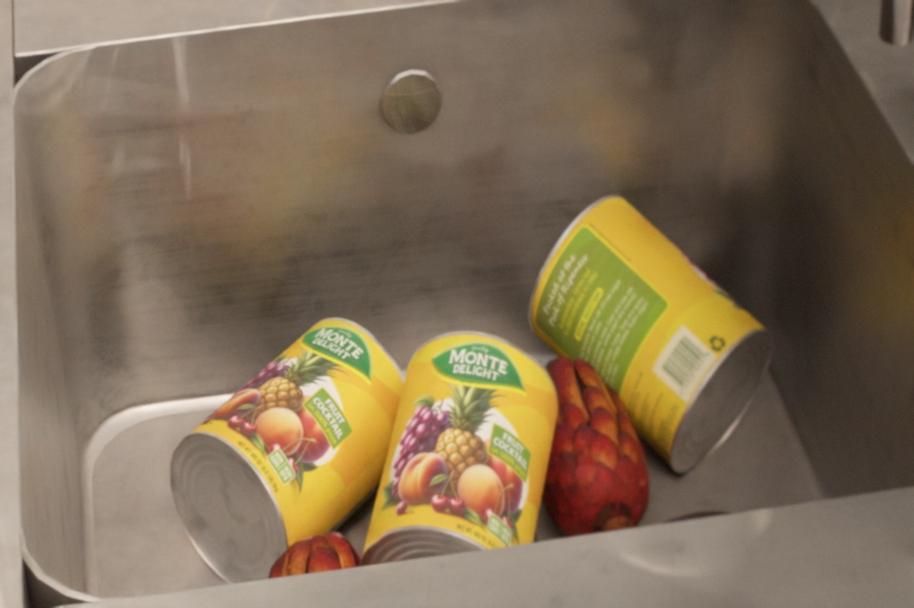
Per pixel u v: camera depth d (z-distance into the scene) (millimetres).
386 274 1115
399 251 1110
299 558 959
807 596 714
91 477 1103
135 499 1086
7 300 892
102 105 1064
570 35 1063
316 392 1015
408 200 1097
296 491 989
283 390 1014
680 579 727
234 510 1006
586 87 1075
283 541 989
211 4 1070
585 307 1048
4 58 1048
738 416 1071
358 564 969
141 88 1062
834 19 1004
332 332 1046
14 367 856
